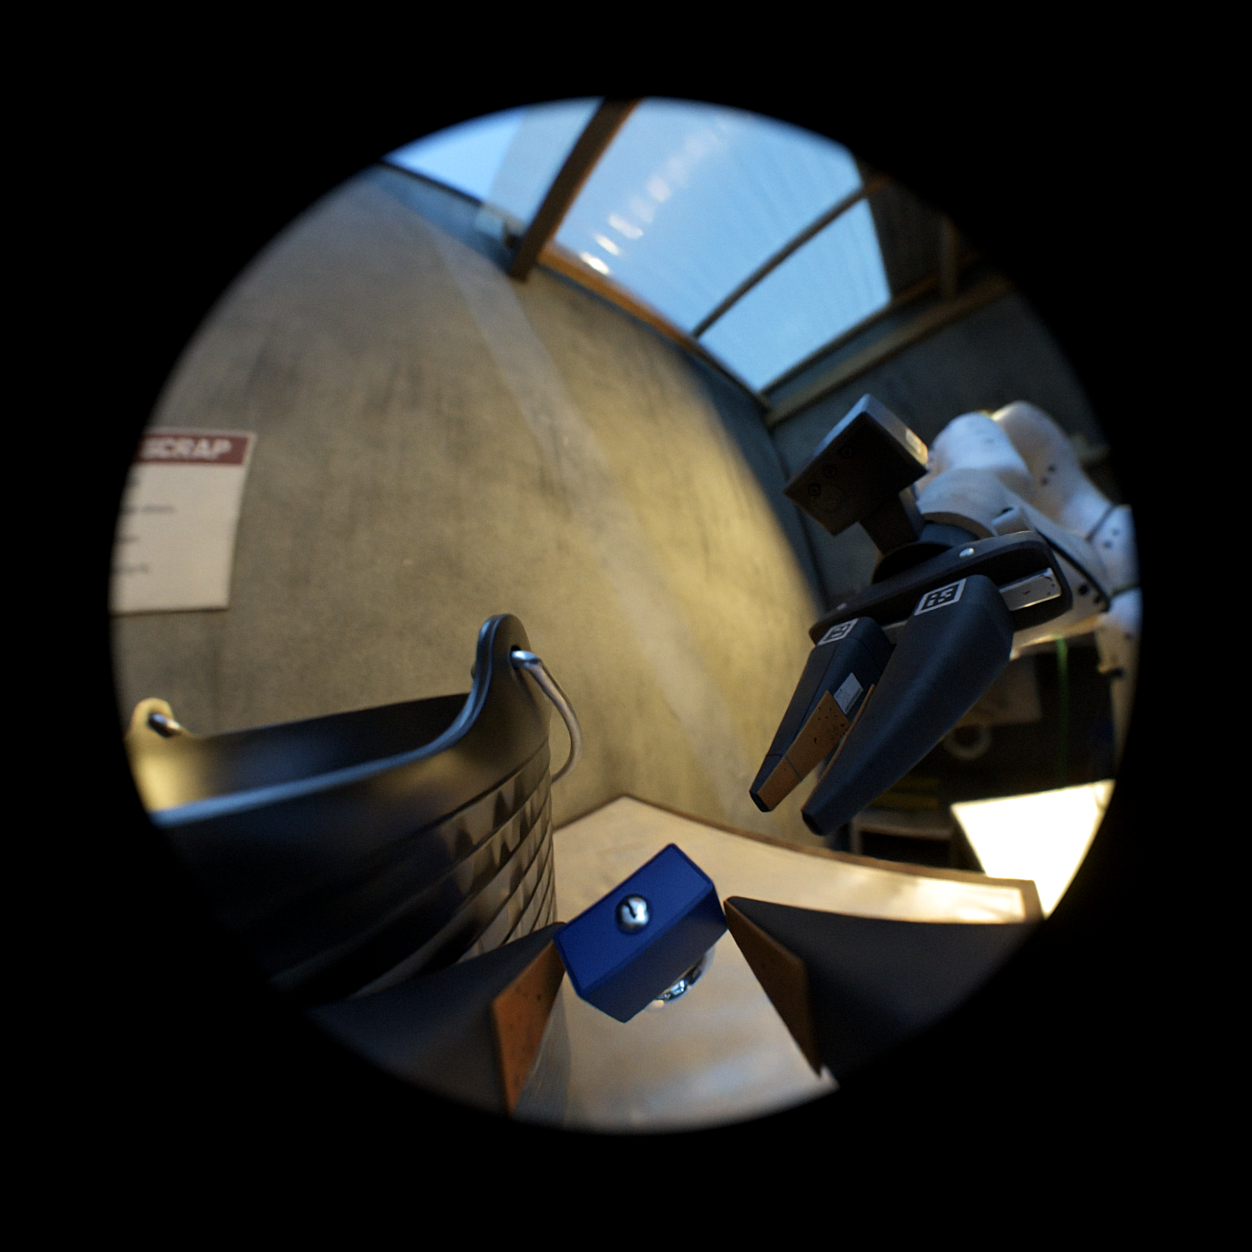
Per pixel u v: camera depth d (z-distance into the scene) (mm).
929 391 1033
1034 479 243
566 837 369
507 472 494
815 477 150
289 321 278
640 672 587
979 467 201
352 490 332
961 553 95
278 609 259
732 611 865
